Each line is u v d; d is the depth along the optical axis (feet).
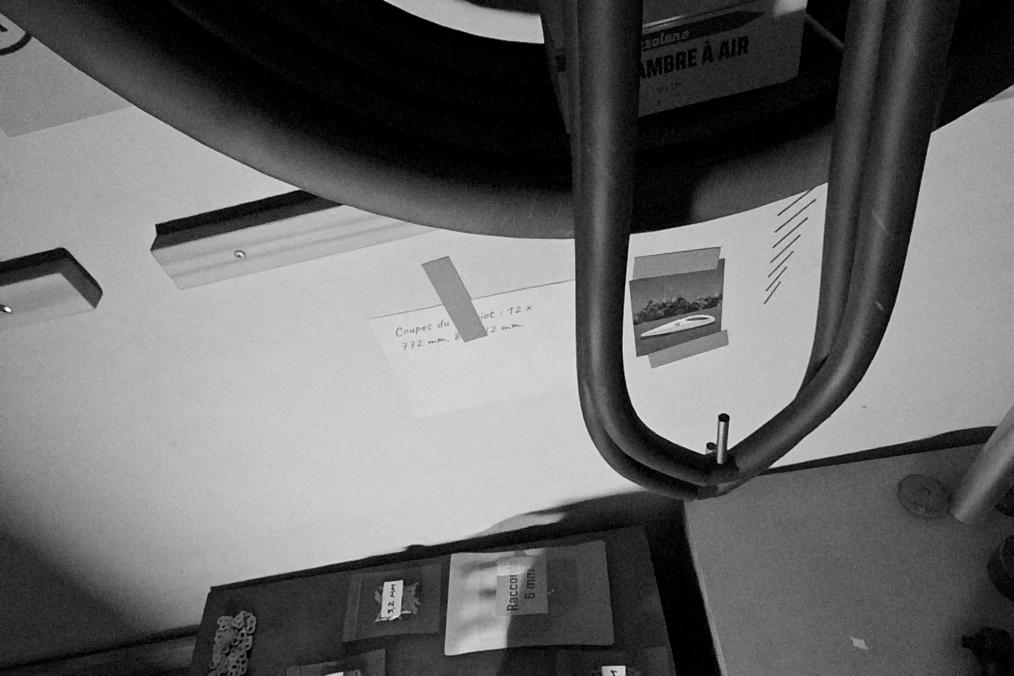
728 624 2.346
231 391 1.981
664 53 0.834
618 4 0.496
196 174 1.426
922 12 0.529
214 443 2.170
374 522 2.700
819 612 2.313
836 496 2.573
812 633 2.273
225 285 1.669
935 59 0.559
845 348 0.874
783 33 0.829
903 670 2.149
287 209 1.488
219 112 0.669
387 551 2.915
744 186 0.816
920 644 2.187
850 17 0.619
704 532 2.584
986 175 1.669
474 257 1.689
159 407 2.001
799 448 2.622
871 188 0.680
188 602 3.092
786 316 2.000
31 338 1.732
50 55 1.210
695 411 2.339
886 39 0.567
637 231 0.860
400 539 2.841
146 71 0.630
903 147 0.625
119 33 0.607
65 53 0.615
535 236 0.848
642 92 0.868
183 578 2.896
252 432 2.147
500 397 2.147
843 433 2.571
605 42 0.519
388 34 1.035
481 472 2.494
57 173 1.389
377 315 1.807
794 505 2.583
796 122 0.870
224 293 1.688
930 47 0.549
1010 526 2.373
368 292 1.740
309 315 1.779
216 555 2.766
